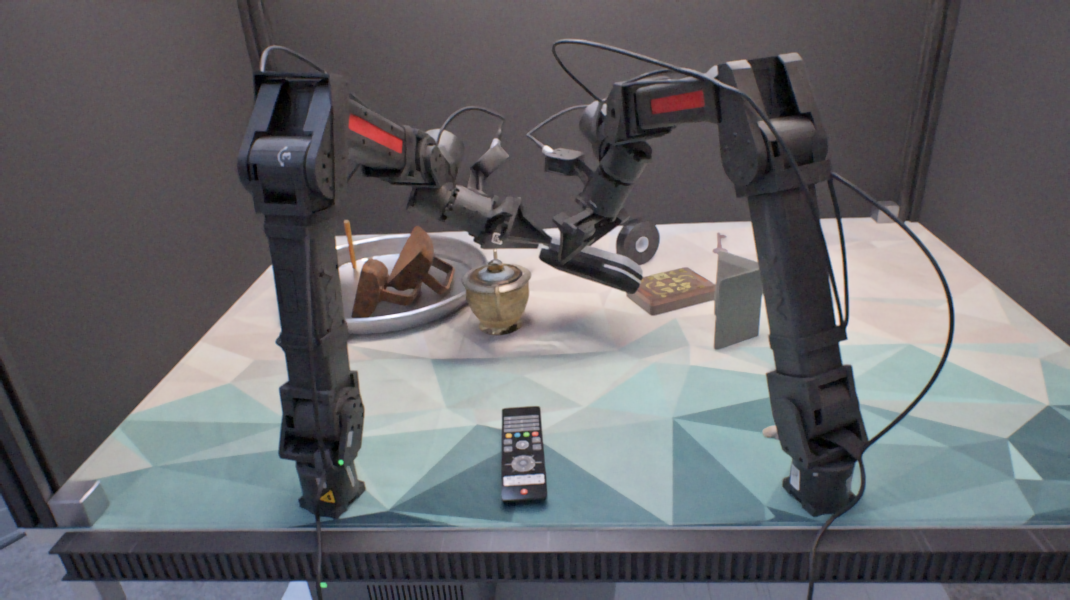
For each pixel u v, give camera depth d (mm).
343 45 1386
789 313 701
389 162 832
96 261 925
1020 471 782
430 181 925
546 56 1375
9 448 741
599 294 1234
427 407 958
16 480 768
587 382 990
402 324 1145
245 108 1347
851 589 1363
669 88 798
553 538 738
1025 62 1079
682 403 932
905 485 773
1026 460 797
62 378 860
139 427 956
